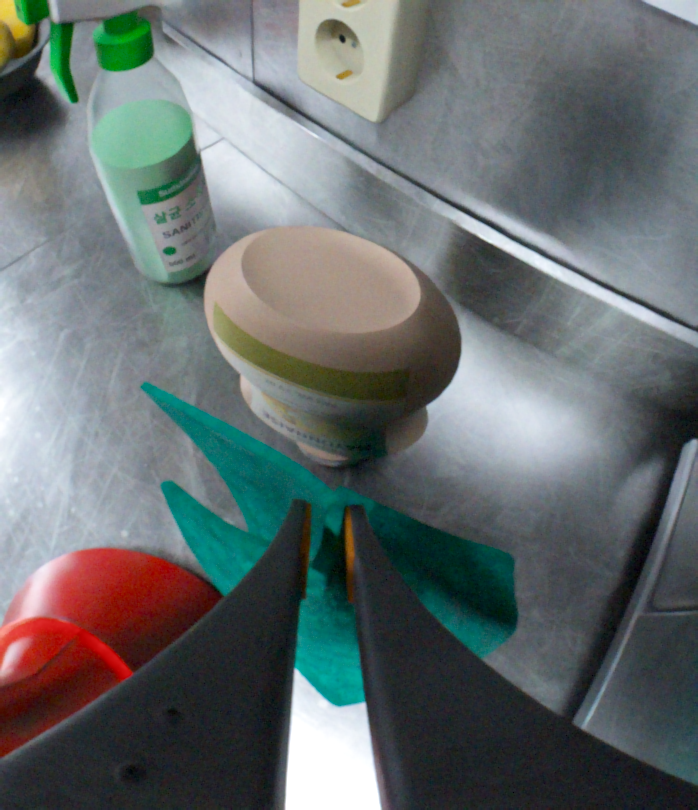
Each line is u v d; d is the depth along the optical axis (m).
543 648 0.127
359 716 0.084
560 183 0.264
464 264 0.313
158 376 0.223
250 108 0.379
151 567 0.114
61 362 0.200
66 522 0.121
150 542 0.135
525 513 0.202
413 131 0.307
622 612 0.145
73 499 0.134
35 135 0.351
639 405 0.275
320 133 0.347
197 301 0.279
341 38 0.280
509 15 0.240
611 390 0.285
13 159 0.317
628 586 0.160
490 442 0.242
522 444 0.244
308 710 0.082
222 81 0.389
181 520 0.097
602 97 0.231
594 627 0.138
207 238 0.291
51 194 0.305
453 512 0.199
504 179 0.284
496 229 0.304
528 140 0.264
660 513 0.203
